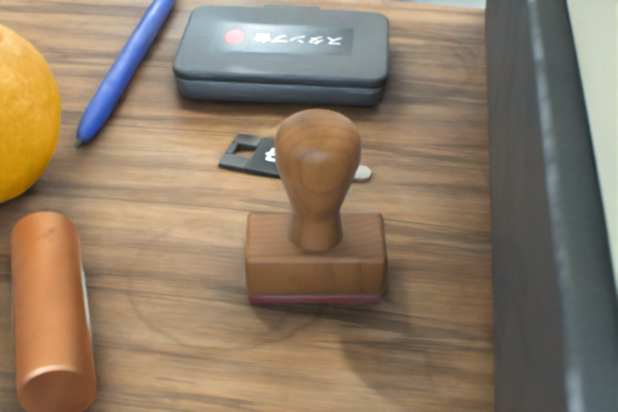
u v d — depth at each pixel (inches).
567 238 8.53
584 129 9.83
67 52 18.80
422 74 18.25
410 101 17.54
